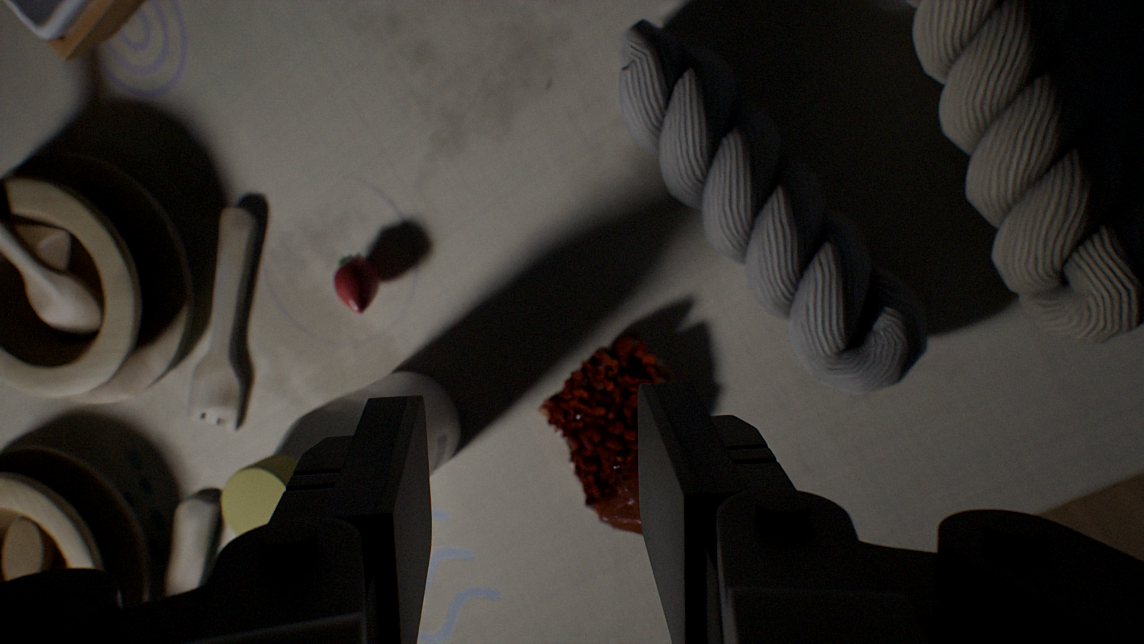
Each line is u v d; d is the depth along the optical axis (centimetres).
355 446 11.6
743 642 6.7
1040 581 8.4
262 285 54.1
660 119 42.0
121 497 58.1
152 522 58.9
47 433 60.2
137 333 53.0
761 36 43.9
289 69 51.4
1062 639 8.0
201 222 54.6
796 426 46.2
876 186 43.4
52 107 56.2
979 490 44.2
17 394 60.3
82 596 8.6
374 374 52.8
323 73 50.9
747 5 43.9
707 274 46.3
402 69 49.5
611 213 47.3
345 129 51.0
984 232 42.4
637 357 46.8
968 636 8.7
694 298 46.7
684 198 42.7
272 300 54.0
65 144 56.4
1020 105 37.3
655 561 12.7
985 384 43.4
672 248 46.7
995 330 42.9
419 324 51.5
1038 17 36.8
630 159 46.6
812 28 43.2
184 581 57.9
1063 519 60.9
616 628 50.8
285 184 52.6
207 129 53.5
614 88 46.3
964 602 8.8
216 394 55.4
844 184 43.8
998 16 37.3
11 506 57.1
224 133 53.2
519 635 52.6
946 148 42.3
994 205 39.0
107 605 8.4
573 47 46.6
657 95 41.4
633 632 50.5
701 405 12.6
